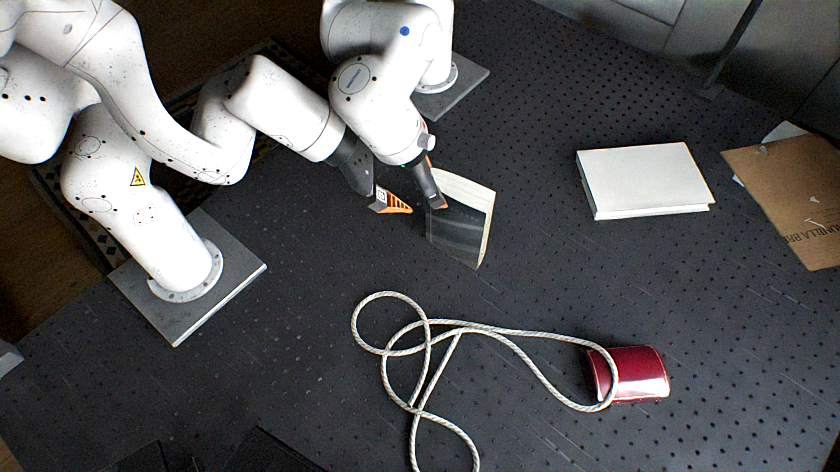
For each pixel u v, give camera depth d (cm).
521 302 86.6
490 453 74.0
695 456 73.3
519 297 87.1
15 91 55.5
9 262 187.6
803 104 137.0
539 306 86.2
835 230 92.5
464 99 112.9
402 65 54.6
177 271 81.6
